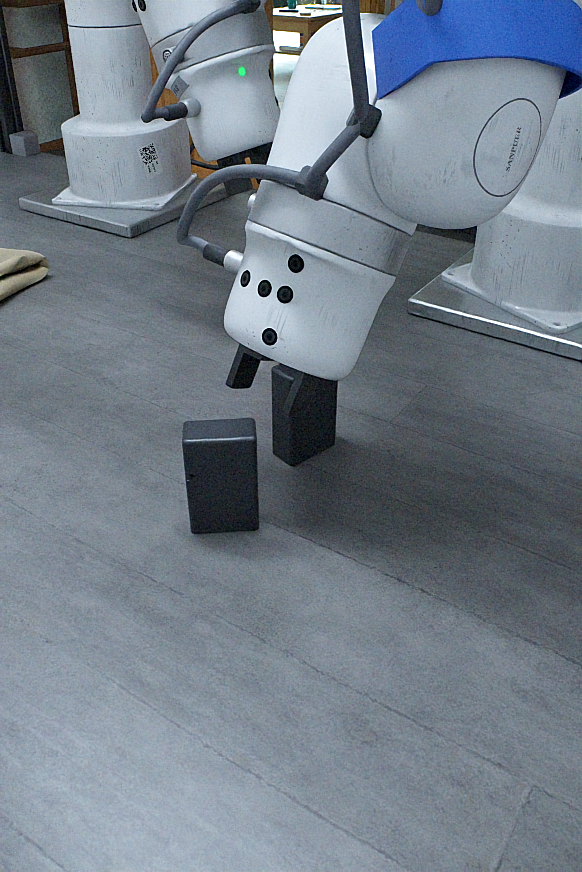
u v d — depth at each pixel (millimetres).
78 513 415
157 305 633
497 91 273
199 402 508
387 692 320
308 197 324
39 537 399
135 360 555
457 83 268
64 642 341
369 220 326
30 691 319
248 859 262
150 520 410
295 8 6470
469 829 271
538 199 560
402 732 304
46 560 385
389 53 281
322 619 353
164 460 455
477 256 611
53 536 399
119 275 685
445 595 365
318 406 439
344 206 325
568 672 328
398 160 292
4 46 972
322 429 451
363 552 390
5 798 280
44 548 392
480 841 267
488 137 280
